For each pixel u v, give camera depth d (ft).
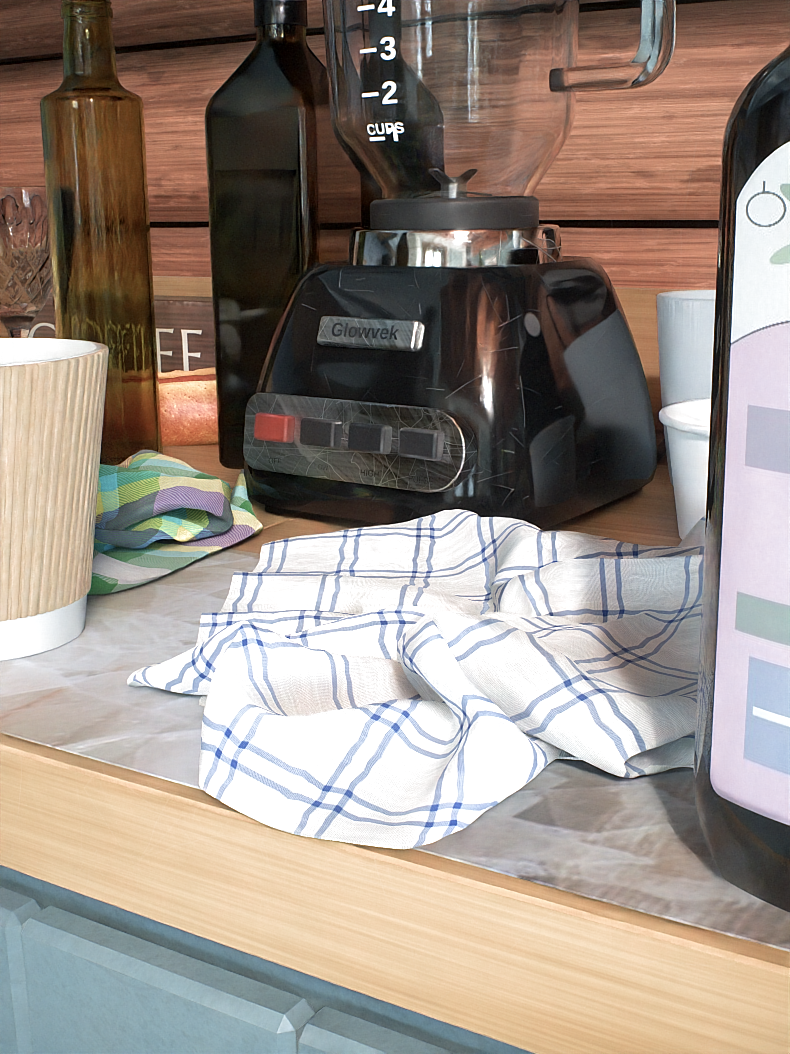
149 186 3.866
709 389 2.390
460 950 1.122
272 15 2.559
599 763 1.249
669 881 1.085
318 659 1.412
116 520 2.086
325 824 1.188
